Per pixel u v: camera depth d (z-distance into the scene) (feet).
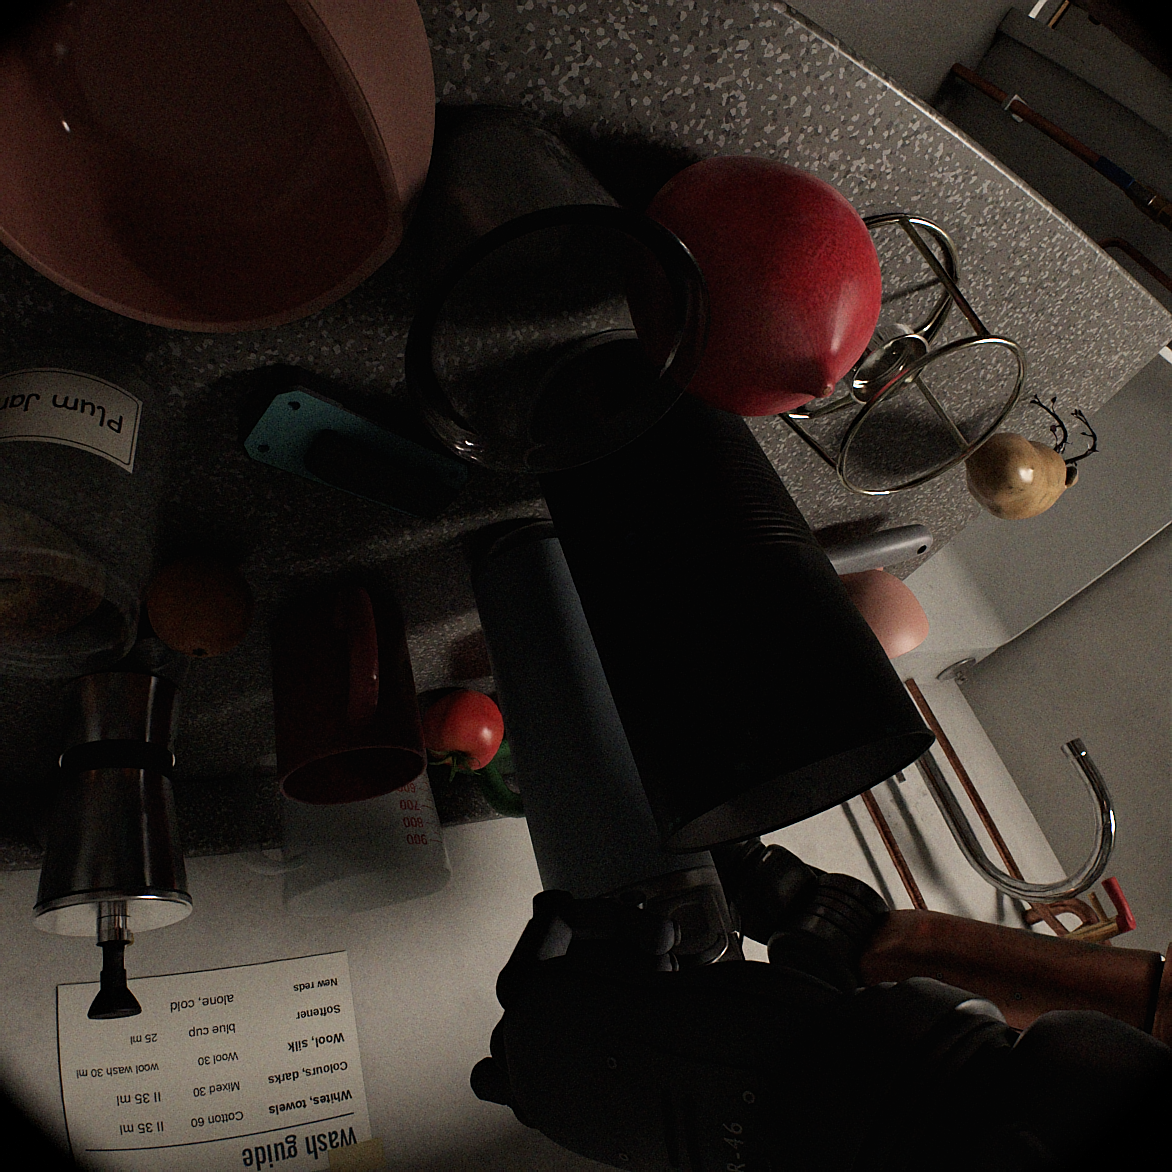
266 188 0.648
